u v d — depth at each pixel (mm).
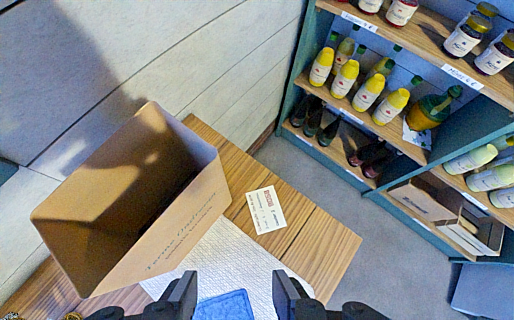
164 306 71
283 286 93
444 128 838
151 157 327
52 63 230
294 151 1512
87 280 187
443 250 1179
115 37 279
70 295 371
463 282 1060
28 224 323
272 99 1091
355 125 1352
